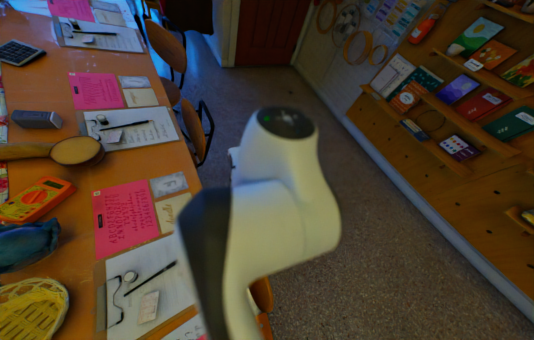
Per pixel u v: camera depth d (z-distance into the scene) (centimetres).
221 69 263.1
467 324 162.9
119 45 120.2
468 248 190.3
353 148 242.2
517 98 132.9
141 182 80.6
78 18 123.4
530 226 146.3
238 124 217.1
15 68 95.9
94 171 79.1
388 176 228.8
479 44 150.1
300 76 303.3
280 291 140.0
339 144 240.2
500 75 145.4
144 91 106.9
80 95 96.1
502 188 159.9
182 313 62.5
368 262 167.6
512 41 142.9
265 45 269.6
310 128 21.4
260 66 290.8
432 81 172.8
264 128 20.2
